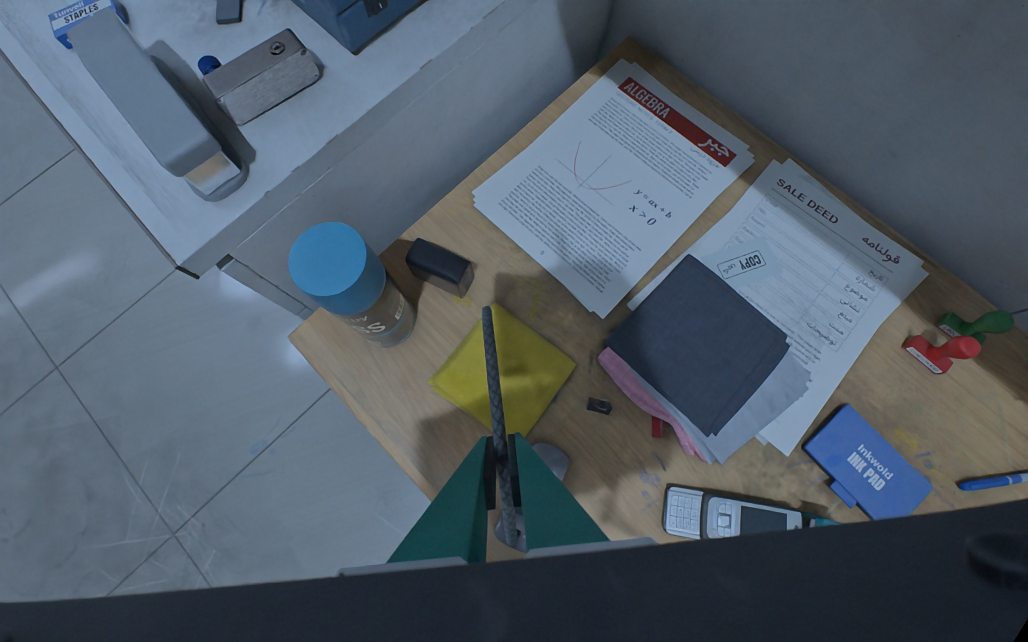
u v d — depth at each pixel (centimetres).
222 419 125.8
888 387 51.2
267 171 42.9
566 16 58.0
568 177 59.0
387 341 51.9
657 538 47.9
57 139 152.6
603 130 60.7
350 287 35.7
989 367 51.4
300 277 35.9
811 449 48.4
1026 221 45.8
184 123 36.5
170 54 47.0
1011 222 47.0
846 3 44.6
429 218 58.6
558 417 51.5
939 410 50.3
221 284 136.6
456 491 8.9
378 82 45.2
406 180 58.1
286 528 117.8
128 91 36.9
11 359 132.4
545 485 8.7
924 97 45.2
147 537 118.3
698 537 46.8
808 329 53.0
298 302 60.2
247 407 126.5
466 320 54.9
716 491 48.9
